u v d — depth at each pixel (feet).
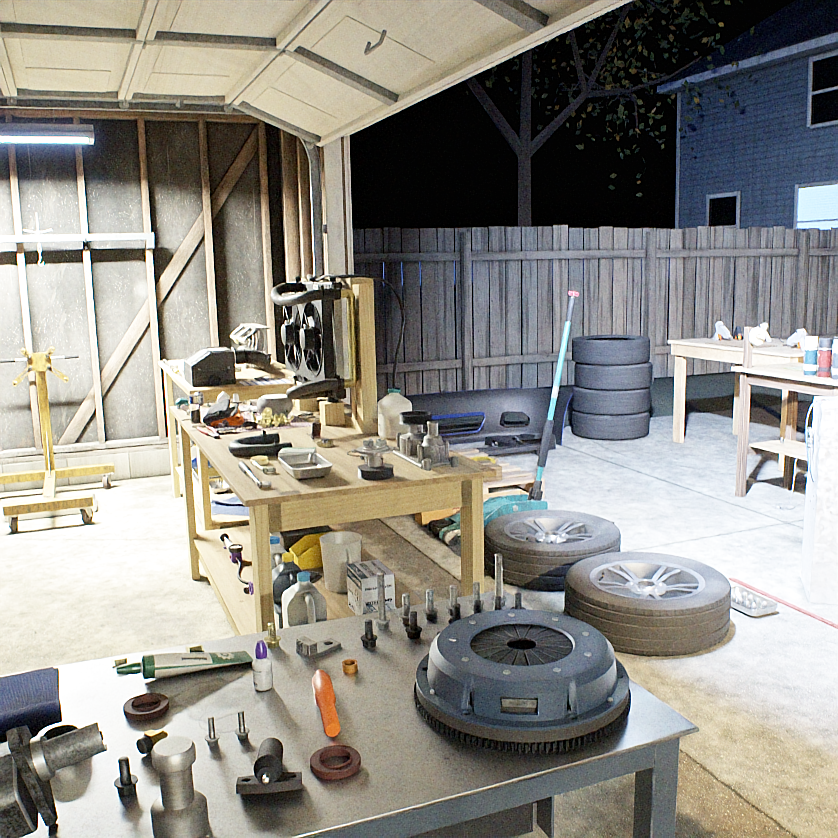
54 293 18.635
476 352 31.241
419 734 3.319
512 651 3.475
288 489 7.885
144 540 15.070
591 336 23.785
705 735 8.415
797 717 8.680
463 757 3.154
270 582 7.846
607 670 3.337
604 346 22.191
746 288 35.468
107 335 19.182
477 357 31.290
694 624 10.064
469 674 3.279
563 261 32.040
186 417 11.919
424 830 2.959
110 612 11.868
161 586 12.833
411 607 4.577
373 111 12.670
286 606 8.598
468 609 4.532
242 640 4.207
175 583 12.948
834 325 37.662
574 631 3.629
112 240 18.914
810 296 36.854
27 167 18.043
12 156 17.648
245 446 9.251
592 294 32.726
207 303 19.906
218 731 3.367
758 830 6.945
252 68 12.420
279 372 15.206
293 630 4.314
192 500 12.891
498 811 3.066
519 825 3.186
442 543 14.570
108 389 19.372
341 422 11.106
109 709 3.549
